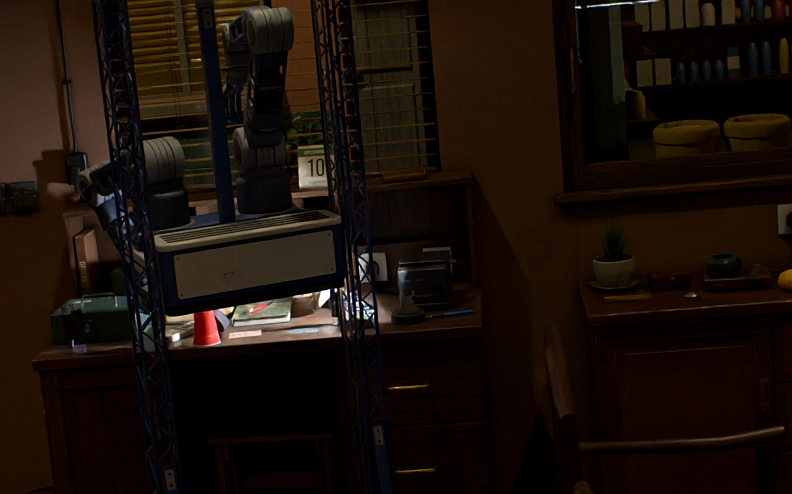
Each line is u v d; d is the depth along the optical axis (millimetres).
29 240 4648
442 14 4440
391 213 4549
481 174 4524
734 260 4274
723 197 4493
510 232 4553
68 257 4651
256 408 4682
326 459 4325
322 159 4449
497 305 4598
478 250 4569
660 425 4223
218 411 4691
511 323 4607
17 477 4801
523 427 4668
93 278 4554
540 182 4518
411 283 4193
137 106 3279
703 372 4187
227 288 3402
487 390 4652
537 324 4602
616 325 4159
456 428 4066
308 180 4449
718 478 4243
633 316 4146
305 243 3452
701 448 3358
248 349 4050
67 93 4535
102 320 4202
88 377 4102
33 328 4702
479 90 4476
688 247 4529
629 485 4265
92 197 3957
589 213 4527
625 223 4526
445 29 4448
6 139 4592
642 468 4251
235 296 3419
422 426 4071
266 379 4662
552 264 4564
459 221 4541
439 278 4182
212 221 3715
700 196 4497
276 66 3552
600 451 3380
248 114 3667
